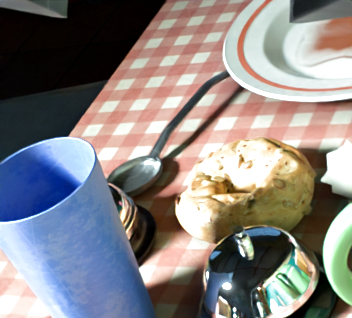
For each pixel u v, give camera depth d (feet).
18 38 9.626
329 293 1.814
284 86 2.360
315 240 1.977
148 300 1.916
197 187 2.119
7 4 0.397
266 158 2.099
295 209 1.993
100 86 5.190
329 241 1.556
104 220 1.749
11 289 2.201
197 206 2.051
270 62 2.497
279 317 1.761
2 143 5.068
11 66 9.171
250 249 1.800
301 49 2.562
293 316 1.790
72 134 2.655
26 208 1.888
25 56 9.239
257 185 2.115
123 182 2.369
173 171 2.347
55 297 1.788
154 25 3.009
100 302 1.802
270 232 1.833
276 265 1.765
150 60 2.837
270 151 2.103
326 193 2.082
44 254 1.712
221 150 2.174
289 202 1.987
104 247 1.760
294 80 2.379
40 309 2.109
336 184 1.974
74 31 9.304
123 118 2.628
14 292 2.188
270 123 2.365
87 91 5.197
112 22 9.169
